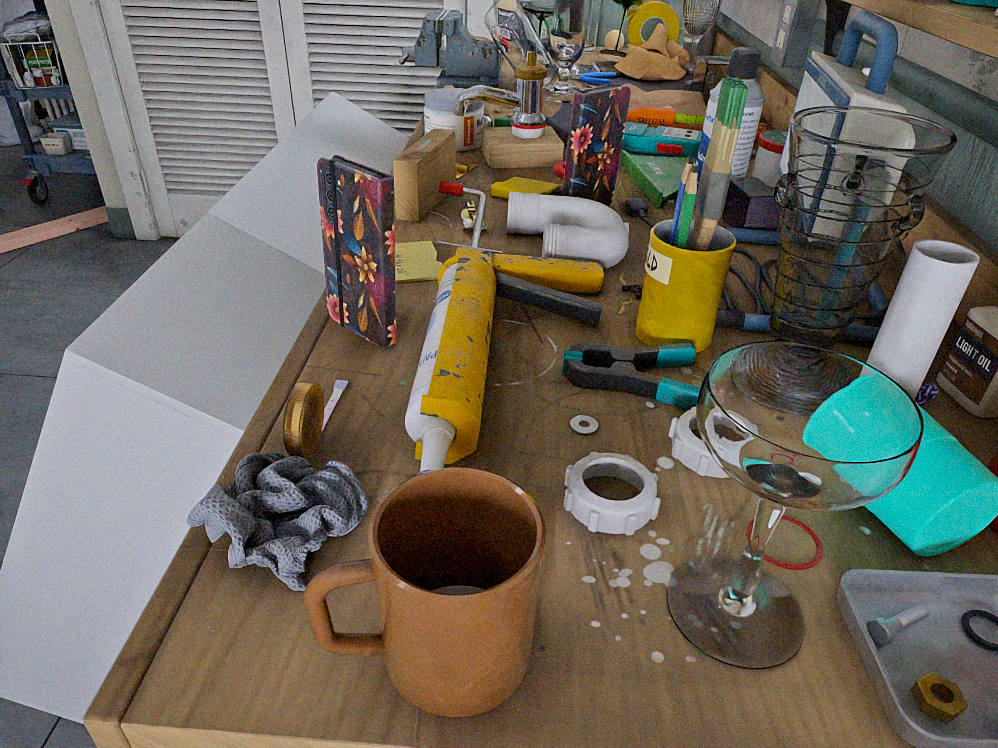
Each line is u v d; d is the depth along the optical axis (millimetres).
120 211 2831
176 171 2742
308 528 416
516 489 343
